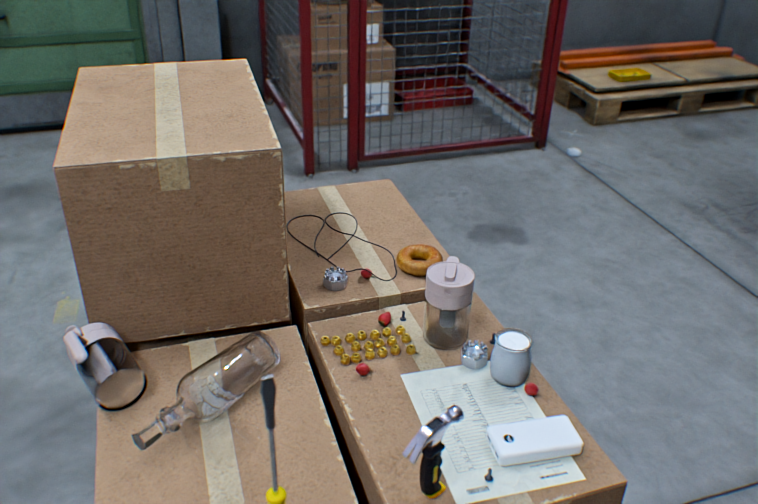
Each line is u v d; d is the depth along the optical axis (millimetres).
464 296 1311
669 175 3304
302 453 1142
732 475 1791
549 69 3329
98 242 1245
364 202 1884
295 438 1169
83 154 1204
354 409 1229
